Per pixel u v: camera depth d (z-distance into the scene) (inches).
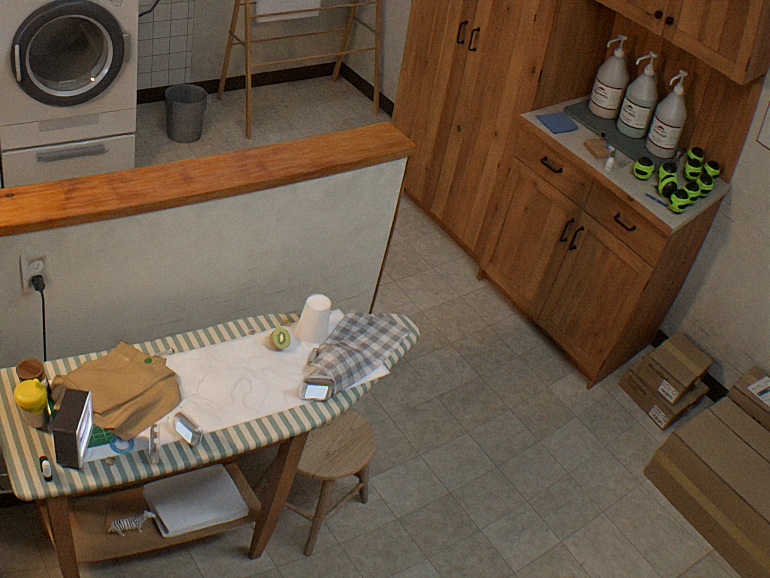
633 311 86.56
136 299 72.06
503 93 117.75
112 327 72.48
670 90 100.41
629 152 98.16
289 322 71.58
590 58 113.30
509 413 92.49
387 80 181.50
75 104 140.12
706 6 82.19
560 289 102.16
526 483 77.97
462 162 128.89
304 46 195.39
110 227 67.58
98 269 68.97
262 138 170.87
